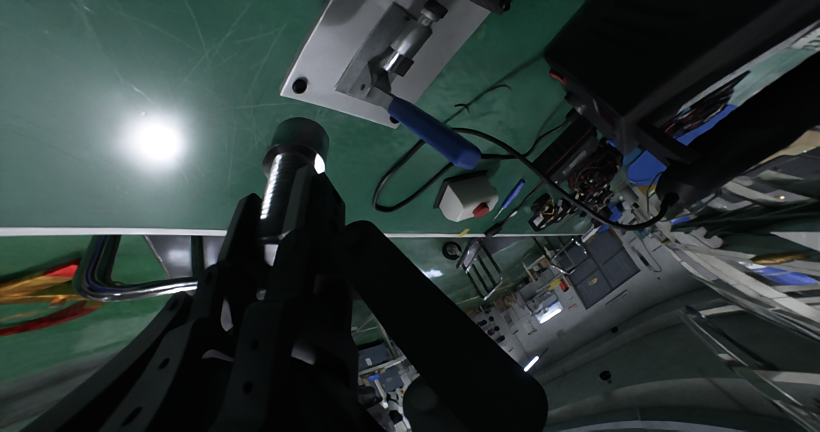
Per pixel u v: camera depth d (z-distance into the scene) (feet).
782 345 11.960
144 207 0.636
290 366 0.166
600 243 27.544
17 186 0.511
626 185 4.077
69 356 5.066
